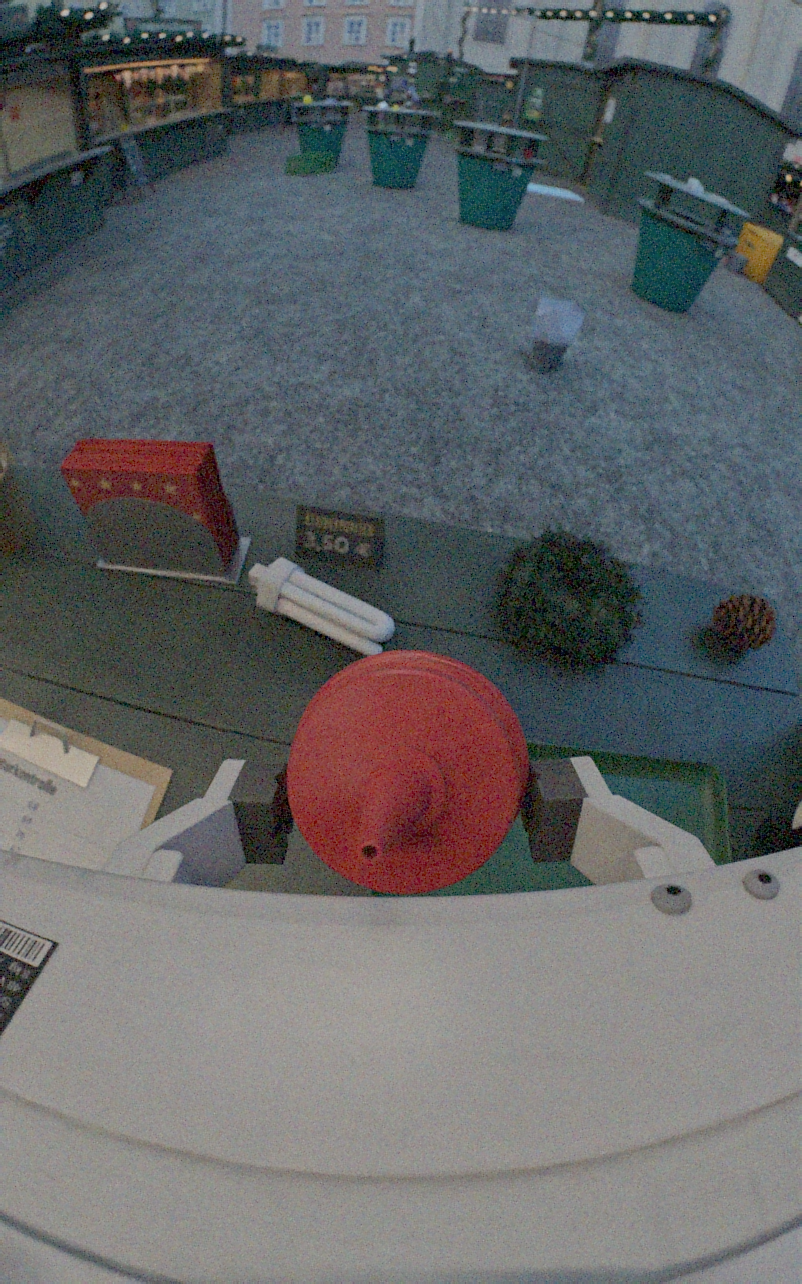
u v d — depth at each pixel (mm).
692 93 3520
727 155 4078
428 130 4272
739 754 404
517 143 7642
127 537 412
